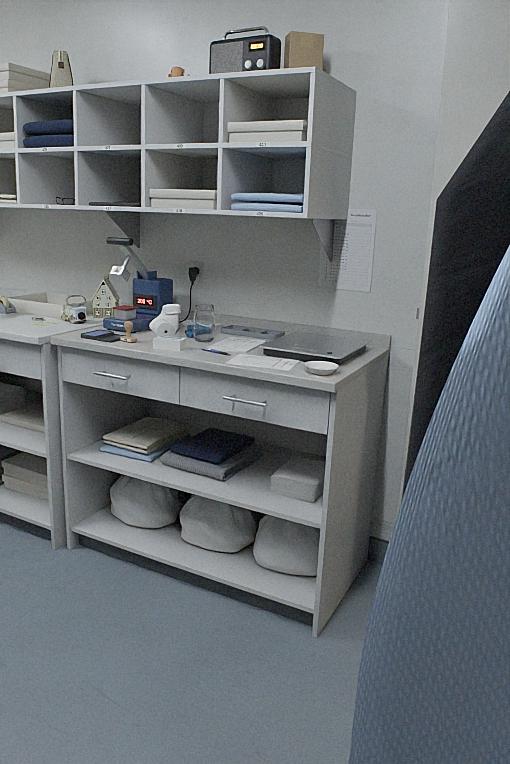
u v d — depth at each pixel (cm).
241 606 221.7
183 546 241.2
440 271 38.2
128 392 220.7
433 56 202.6
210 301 263.5
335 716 173.1
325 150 199.2
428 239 191.2
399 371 232.1
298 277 242.6
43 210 295.6
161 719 169.7
